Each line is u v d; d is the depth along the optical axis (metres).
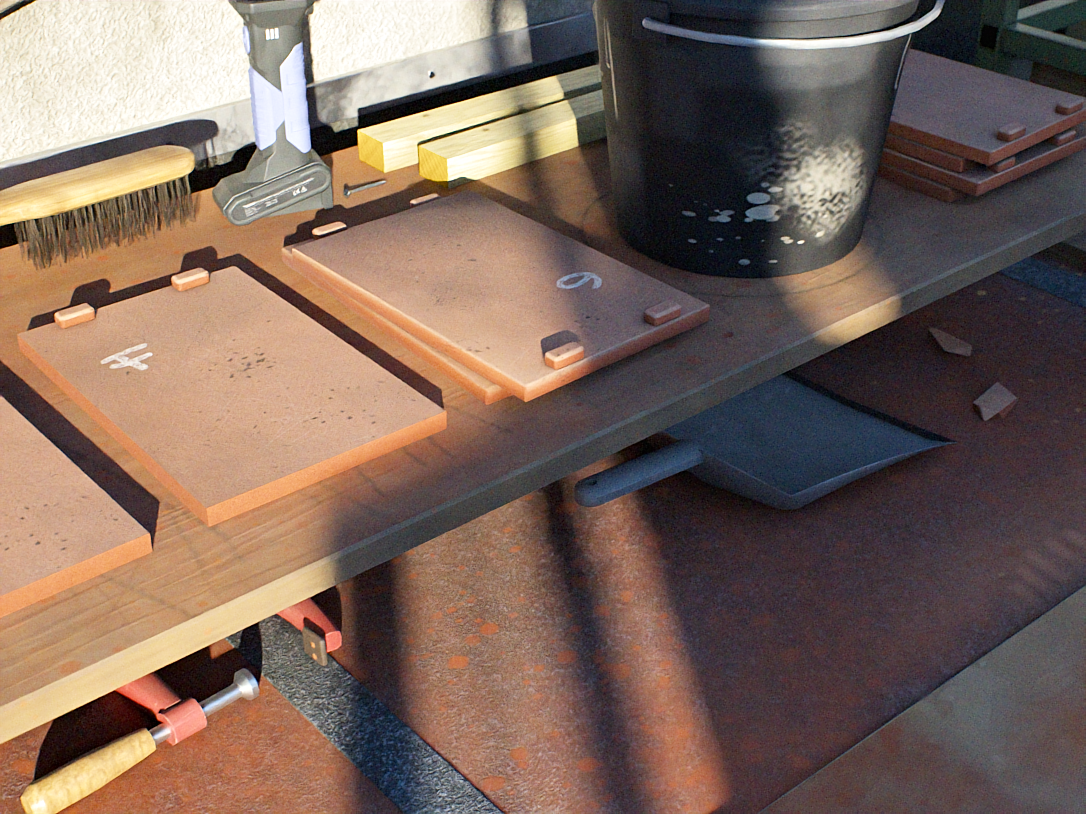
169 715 1.042
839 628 1.157
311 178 1.252
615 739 1.054
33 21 1.298
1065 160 1.366
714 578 1.209
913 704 1.085
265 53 1.195
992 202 1.287
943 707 1.069
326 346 1.050
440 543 1.249
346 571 0.880
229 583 0.847
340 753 1.045
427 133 1.356
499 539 1.254
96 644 0.803
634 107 1.127
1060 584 1.202
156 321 1.081
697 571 1.217
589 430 0.982
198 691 1.098
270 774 1.028
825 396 1.440
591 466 1.345
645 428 1.007
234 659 1.128
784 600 1.185
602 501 1.190
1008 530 1.264
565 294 1.087
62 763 1.037
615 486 1.198
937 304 1.606
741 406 1.415
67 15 1.315
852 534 1.259
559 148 1.382
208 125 1.437
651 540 1.250
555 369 0.996
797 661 1.125
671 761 1.038
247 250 1.209
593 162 1.363
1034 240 1.240
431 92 1.593
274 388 1.002
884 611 1.174
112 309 1.096
